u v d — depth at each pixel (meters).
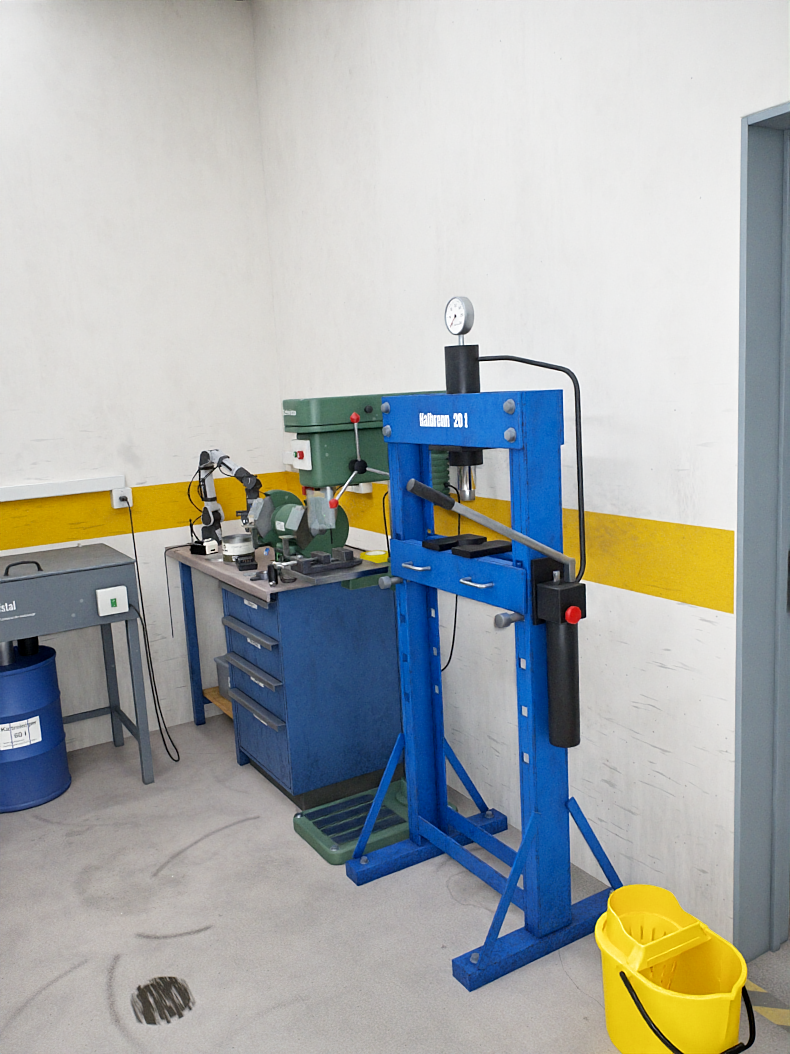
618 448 2.433
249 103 4.078
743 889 2.278
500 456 2.890
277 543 3.439
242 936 2.560
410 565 2.614
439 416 2.446
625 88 2.248
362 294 3.515
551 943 2.406
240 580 3.286
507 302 2.757
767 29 1.897
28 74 3.594
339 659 3.284
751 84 1.946
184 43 3.898
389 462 2.739
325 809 3.185
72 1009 2.292
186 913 2.689
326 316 3.801
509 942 2.386
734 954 1.983
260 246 4.183
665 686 2.400
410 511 2.797
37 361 3.735
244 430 4.247
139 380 3.963
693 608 2.281
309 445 2.801
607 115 2.311
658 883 2.523
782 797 2.301
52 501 3.830
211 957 2.472
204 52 3.947
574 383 2.210
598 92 2.327
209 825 3.230
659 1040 1.910
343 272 3.623
